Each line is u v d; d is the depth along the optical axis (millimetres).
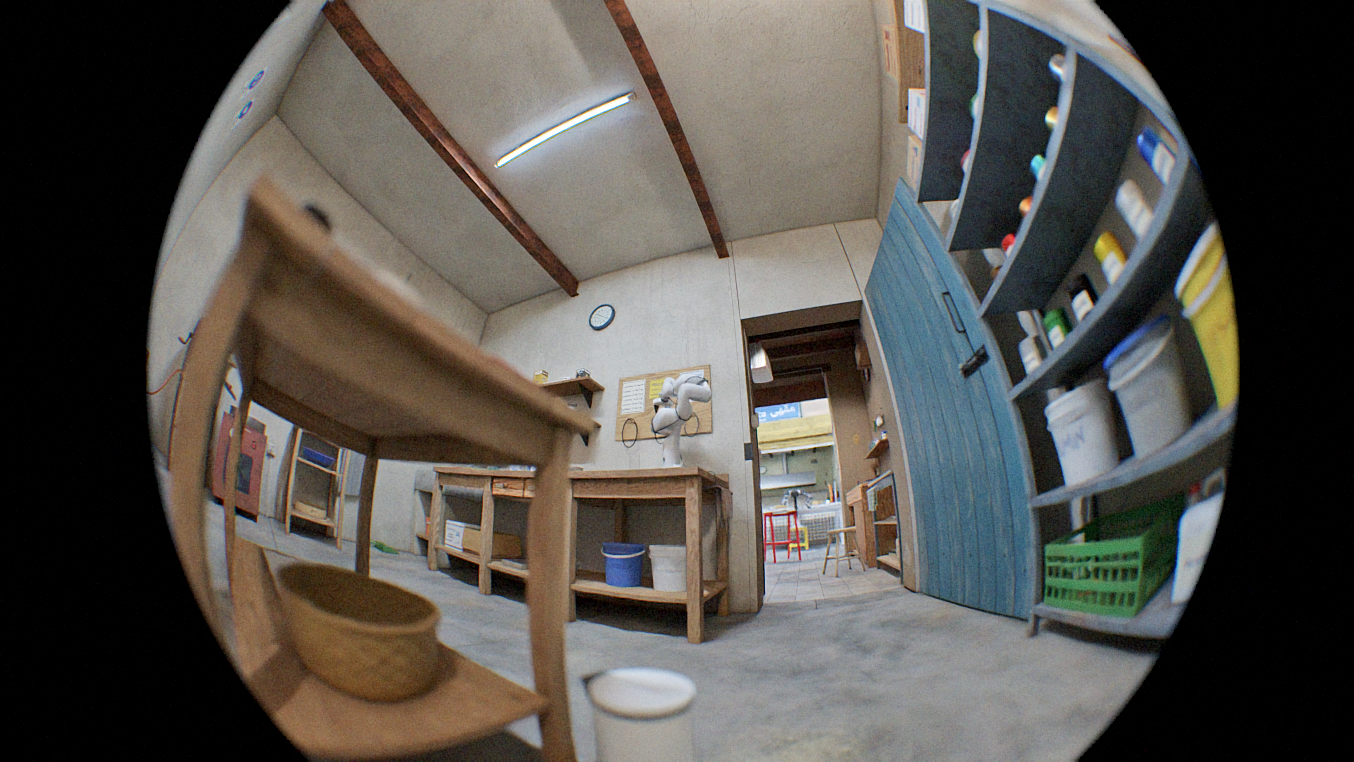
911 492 1727
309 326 191
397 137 1551
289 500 962
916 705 413
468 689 307
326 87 741
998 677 342
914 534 1612
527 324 3496
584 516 2340
